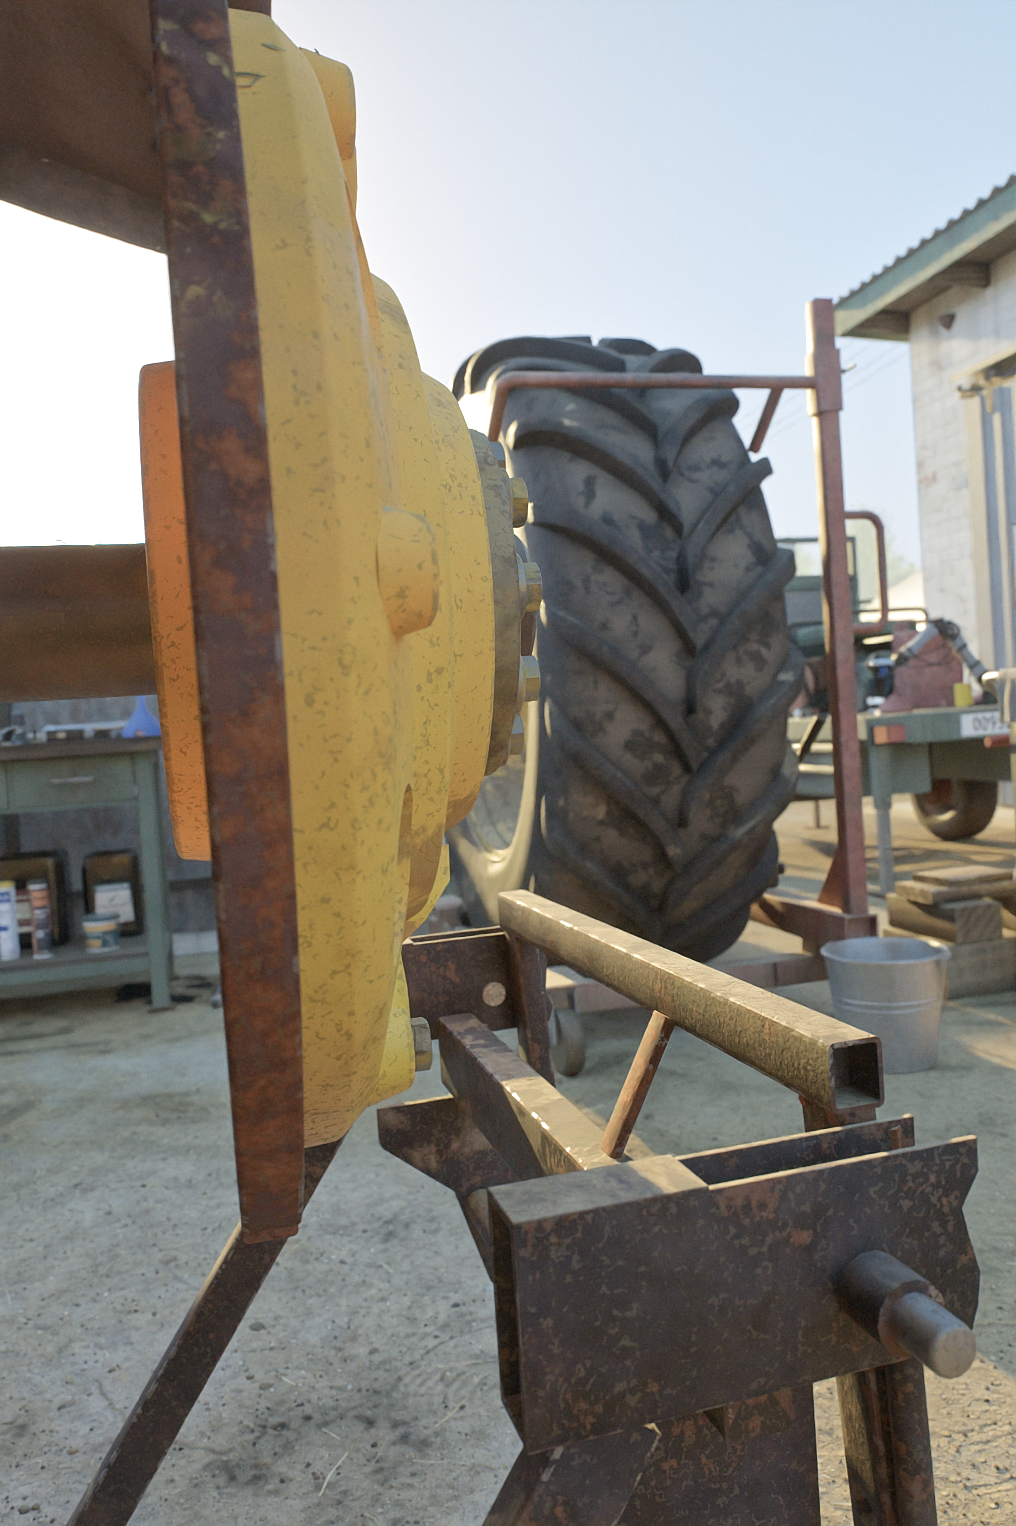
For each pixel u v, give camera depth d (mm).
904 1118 638
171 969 4088
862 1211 584
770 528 2739
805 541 6925
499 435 2728
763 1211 568
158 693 687
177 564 674
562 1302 539
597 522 2552
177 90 463
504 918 1258
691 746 2592
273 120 542
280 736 452
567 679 2589
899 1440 627
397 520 530
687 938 2929
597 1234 544
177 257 440
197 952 4552
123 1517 1181
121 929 3877
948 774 5688
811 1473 680
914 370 8848
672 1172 579
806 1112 670
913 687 5933
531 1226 535
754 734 2627
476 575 725
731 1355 564
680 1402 557
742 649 2641
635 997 903
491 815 3701
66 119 1536
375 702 523
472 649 728
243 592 439
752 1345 567
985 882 3235
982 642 8150
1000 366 7916
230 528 436
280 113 546
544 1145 897
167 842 4573
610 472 2656
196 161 452
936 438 8648
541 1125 905
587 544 2575
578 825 2672
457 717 737
